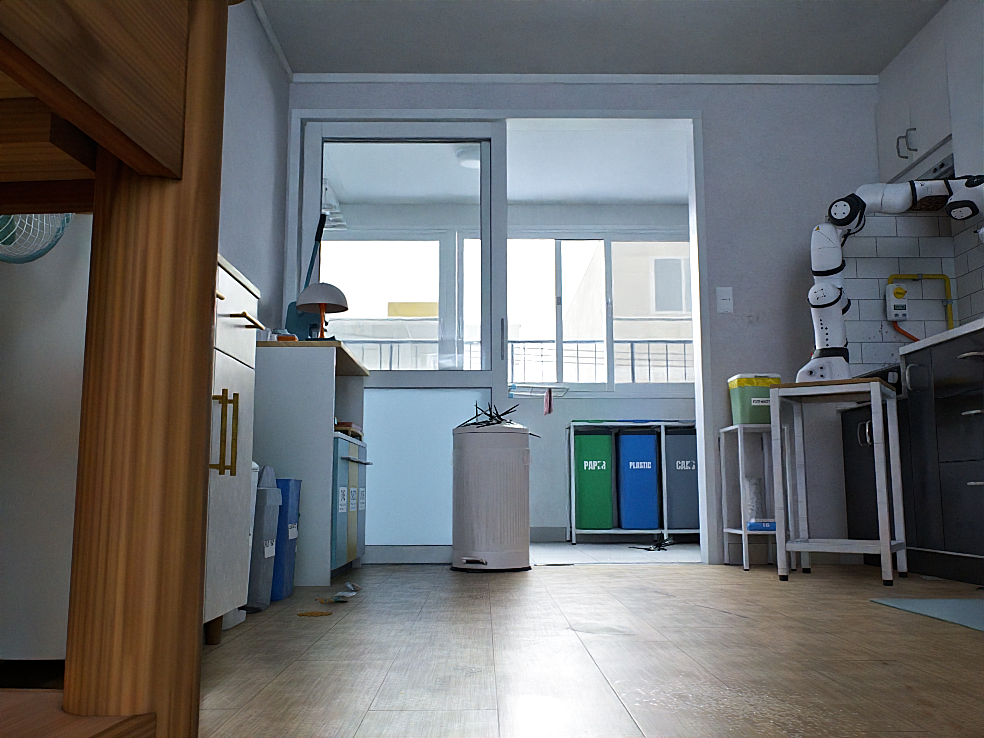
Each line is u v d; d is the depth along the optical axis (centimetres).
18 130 50.5
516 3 361.3
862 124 422.0
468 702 134.2
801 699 135.6
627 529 550.6
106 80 43.7
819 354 334.0
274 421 313.2
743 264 411.8
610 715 126.1
